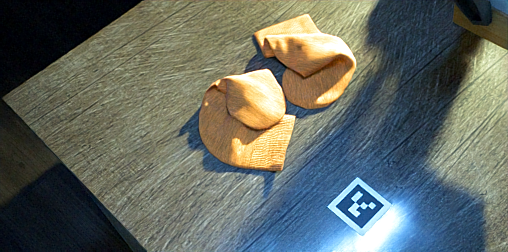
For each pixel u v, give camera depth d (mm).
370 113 705
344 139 689
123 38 757
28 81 729
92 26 1788
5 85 1695
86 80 729
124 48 750
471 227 639
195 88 723
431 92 717
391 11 773
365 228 640
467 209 649
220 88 709
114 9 1816
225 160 675
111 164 677
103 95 719
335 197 657
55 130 698
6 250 1476
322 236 636
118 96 718
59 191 1547
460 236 635
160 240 636
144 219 647
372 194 658
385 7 776
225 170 673
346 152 682
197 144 688
